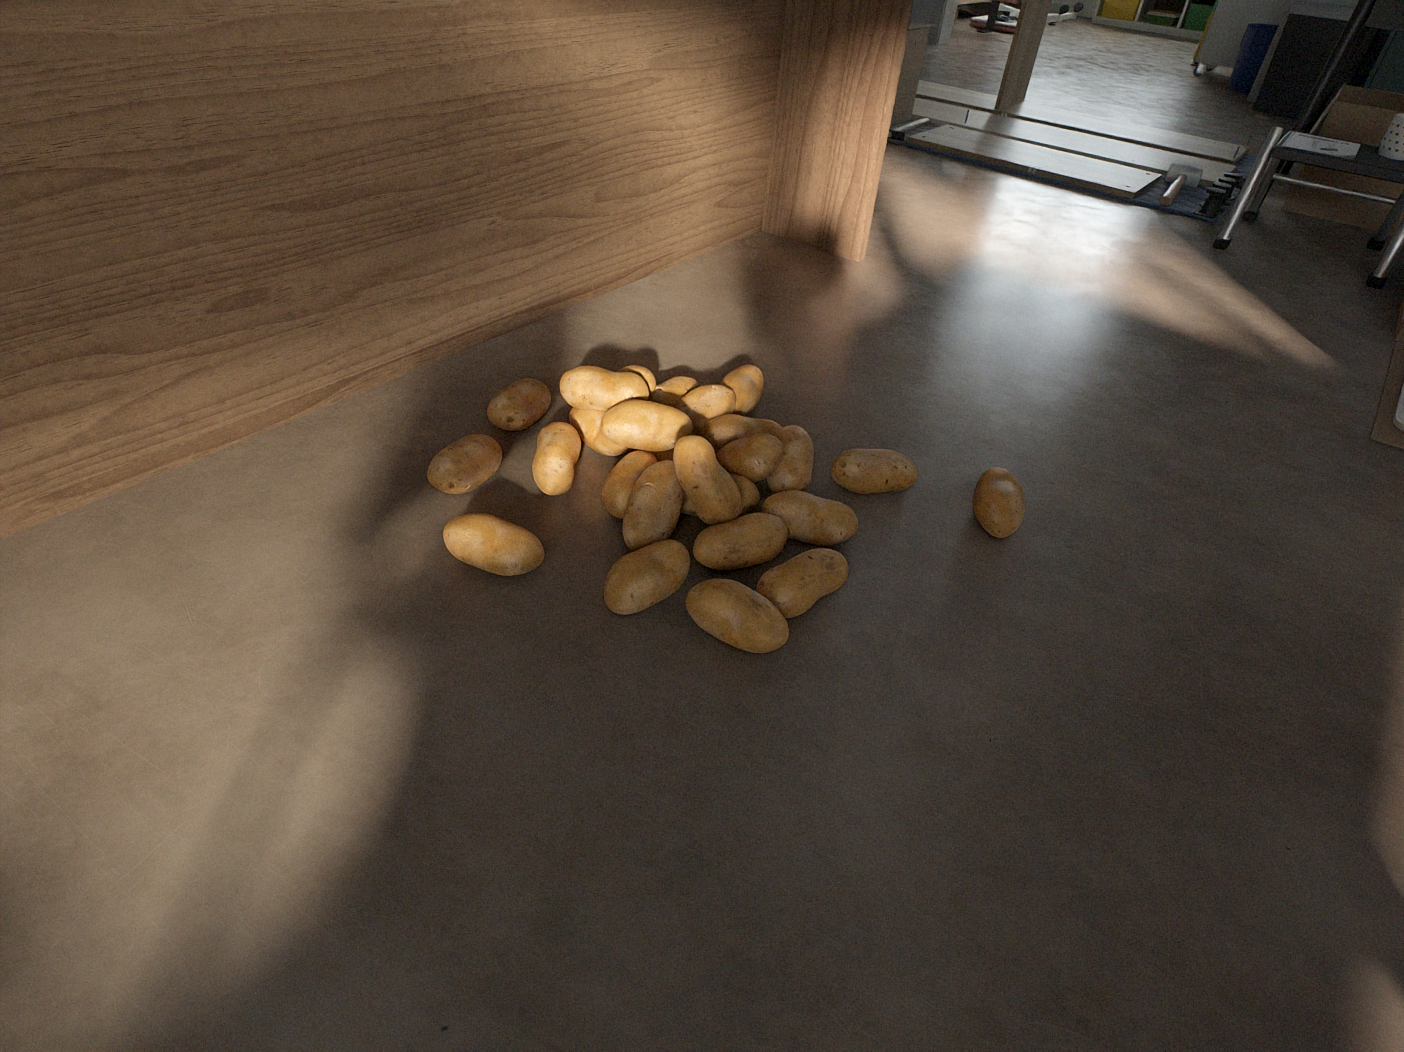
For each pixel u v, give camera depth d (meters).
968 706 0.828
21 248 0.822
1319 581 1.027
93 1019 0.556
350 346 1.170
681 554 0.907
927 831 0.714
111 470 0.981
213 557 0.919
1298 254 2.055
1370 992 0.632
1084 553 1.038
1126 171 2.494
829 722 0.800
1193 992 0.622
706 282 1.637
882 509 1.081
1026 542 1.047
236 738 0.737
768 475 1.037
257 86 0.931
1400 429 1.349
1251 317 1.702
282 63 0.941
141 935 0.600
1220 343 1.586
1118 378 1.434
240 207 0.971
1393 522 1.143
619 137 1.415
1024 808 0.739
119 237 0.886
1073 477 1.174
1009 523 1.014
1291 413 1.378
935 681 0.852
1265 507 1.149
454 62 1.111
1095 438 1.266
